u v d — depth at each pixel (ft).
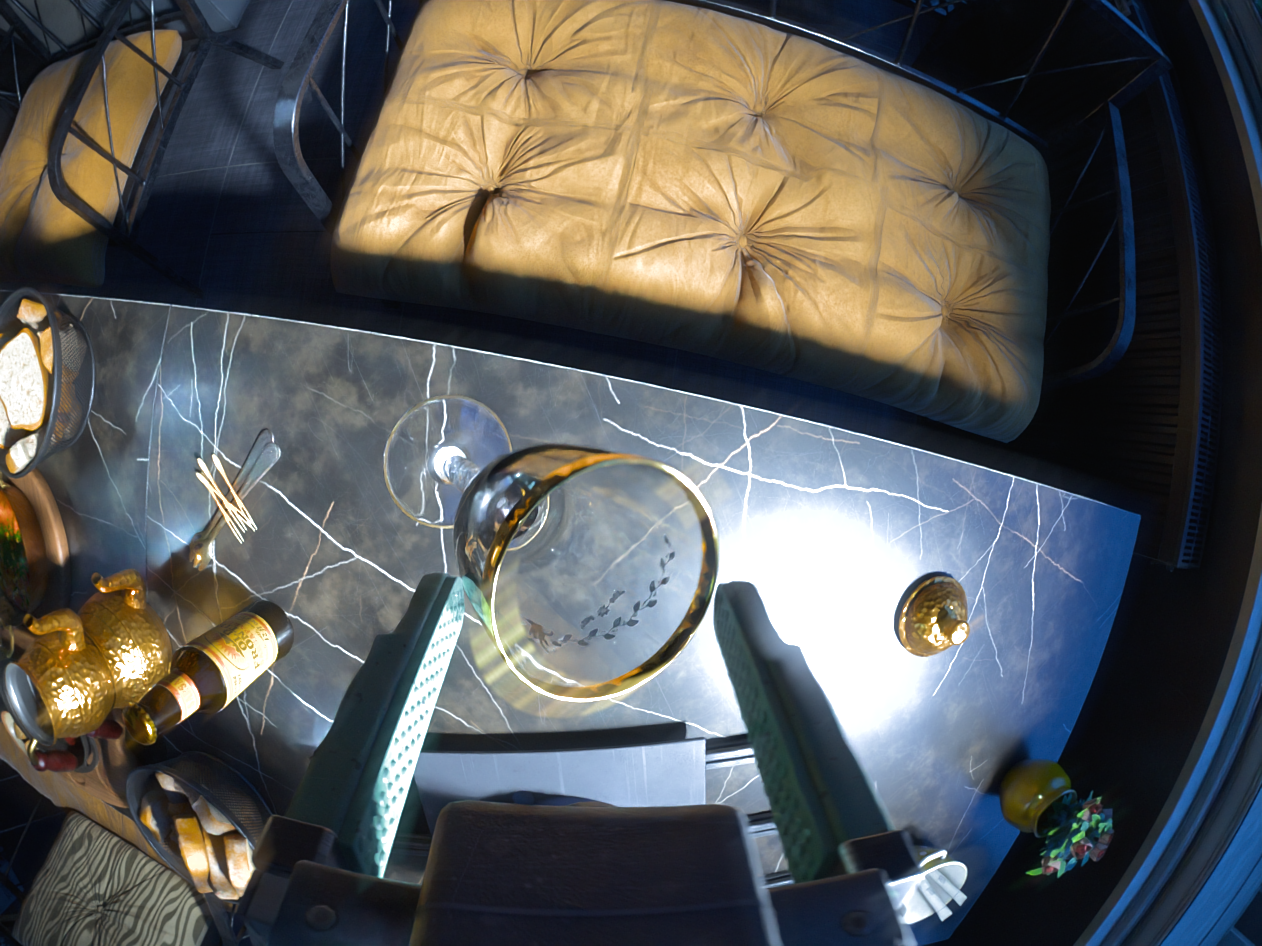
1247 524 1.668
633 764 1.639
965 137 2.401
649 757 1.640
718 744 1.722
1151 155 1.958
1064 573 1.778
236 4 3.103
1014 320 2.558
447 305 2.703
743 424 1.646
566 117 2.367
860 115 2.346
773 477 1.666
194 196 3.645
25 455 1.184
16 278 2.368
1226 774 1.460
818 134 2.404
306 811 0.242
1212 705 1.596
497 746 1.703
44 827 4.124
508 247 2.347
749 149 2.372
